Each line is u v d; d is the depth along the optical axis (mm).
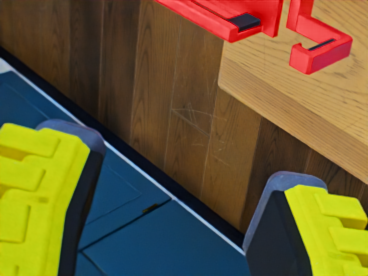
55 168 123
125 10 1959
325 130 462
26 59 2440
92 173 128
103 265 1686
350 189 1622
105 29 2056
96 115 2259
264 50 473
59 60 2293
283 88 474
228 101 1801
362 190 1598
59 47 2265
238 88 504
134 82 2052
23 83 2240
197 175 2005
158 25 1884
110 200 1872
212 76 1809
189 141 1973
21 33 2399
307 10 356
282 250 133
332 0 421
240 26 352
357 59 424
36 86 2360
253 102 499
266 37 468
